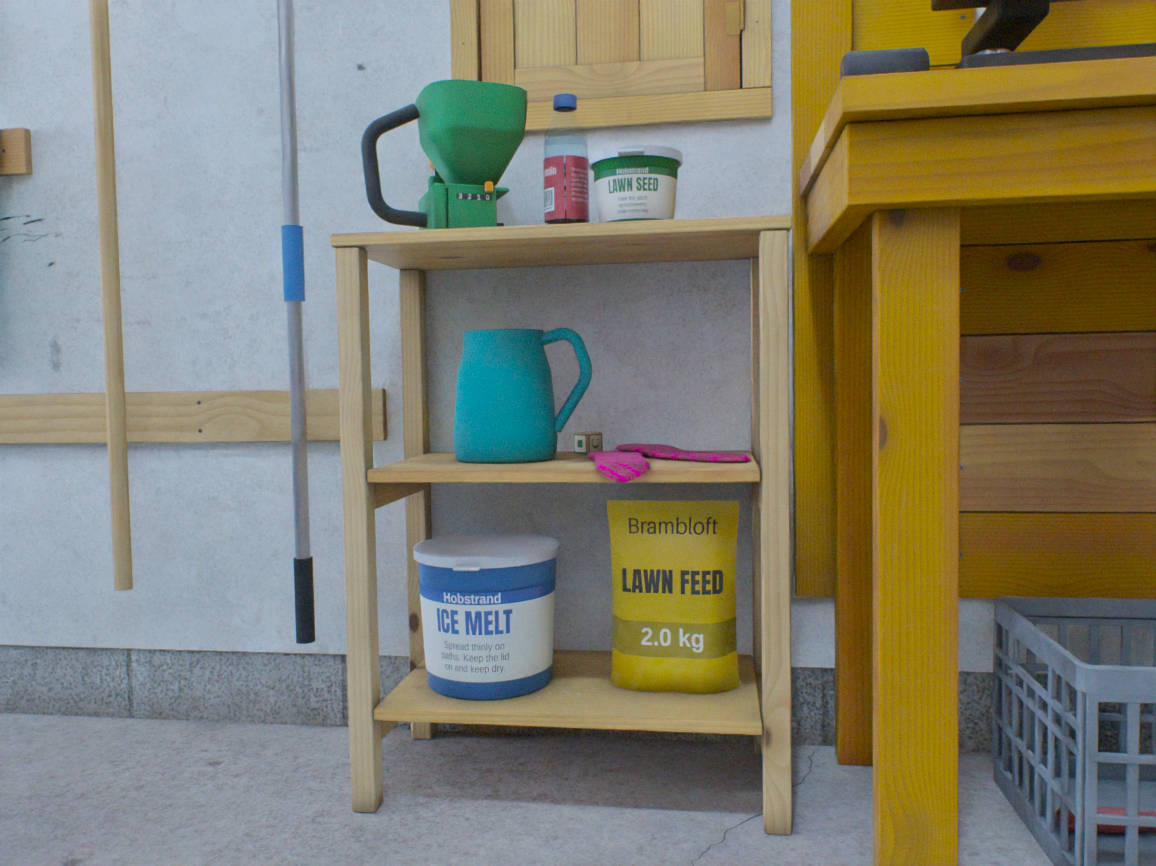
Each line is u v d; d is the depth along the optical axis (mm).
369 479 1241
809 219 1359
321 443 1563
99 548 1634
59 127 1603
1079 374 1365
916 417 1031
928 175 979
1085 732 1018
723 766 1401
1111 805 1241
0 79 1614
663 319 1468
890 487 1039
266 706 1609
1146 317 1347
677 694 1291
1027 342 1373
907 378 1030
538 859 1139
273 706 1607
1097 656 1314
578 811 1263
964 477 1397
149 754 1485
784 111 1424
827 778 1353
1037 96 927
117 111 1585
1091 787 1016
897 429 1035
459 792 1328
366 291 1253
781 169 1430
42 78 1603
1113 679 1006
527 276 1496
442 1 1493
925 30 1371
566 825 1224
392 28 1507
